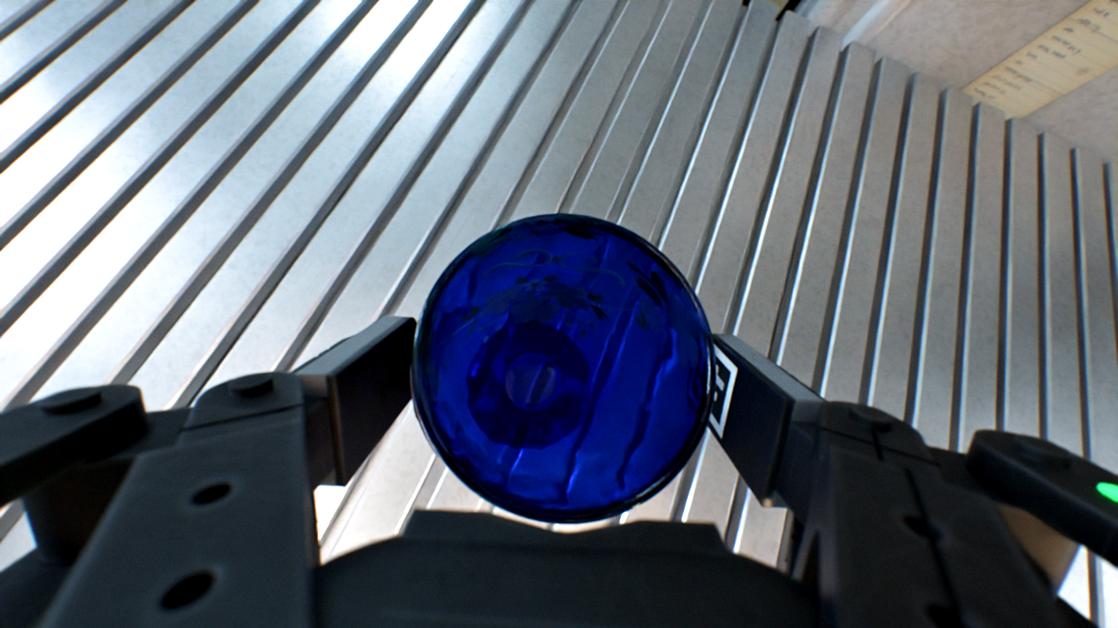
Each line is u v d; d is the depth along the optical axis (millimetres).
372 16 285
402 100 272
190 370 202
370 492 198
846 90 335
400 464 204
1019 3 353
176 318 217
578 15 315
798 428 62
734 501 234
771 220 283
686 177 285
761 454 70
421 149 260
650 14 327
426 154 268
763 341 254
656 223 283
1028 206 325
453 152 262
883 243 302
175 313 215
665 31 324
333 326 219
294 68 263
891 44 420
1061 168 345
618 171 277
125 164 228
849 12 412
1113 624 233
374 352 76
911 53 419
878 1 357
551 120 283
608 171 275
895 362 264
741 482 235
